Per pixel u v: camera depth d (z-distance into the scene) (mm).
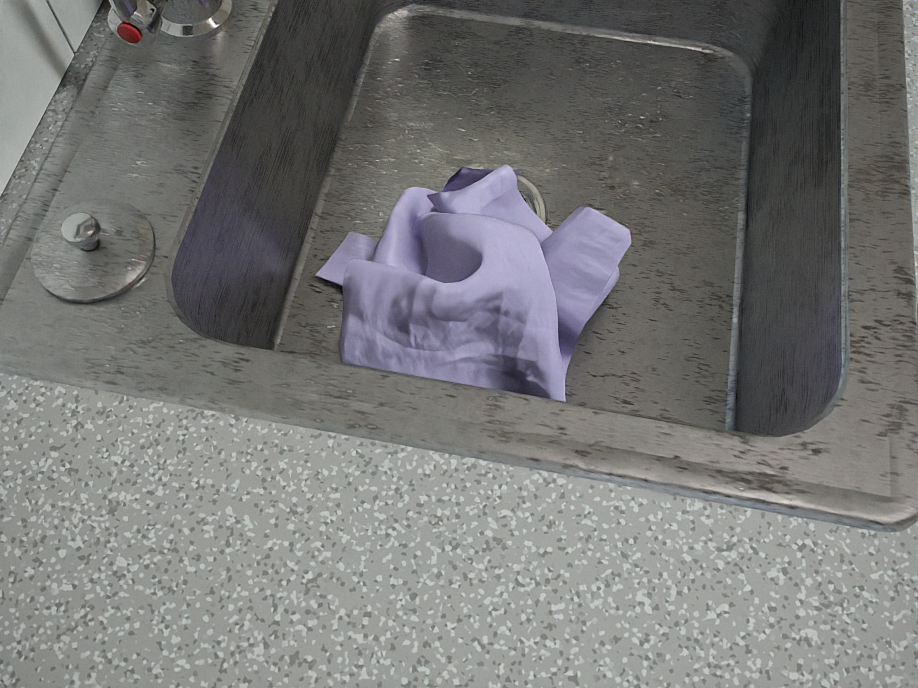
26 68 520
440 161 742
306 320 674
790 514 429
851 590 414
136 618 410
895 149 526
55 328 476
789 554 421
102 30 579
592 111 766
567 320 614
